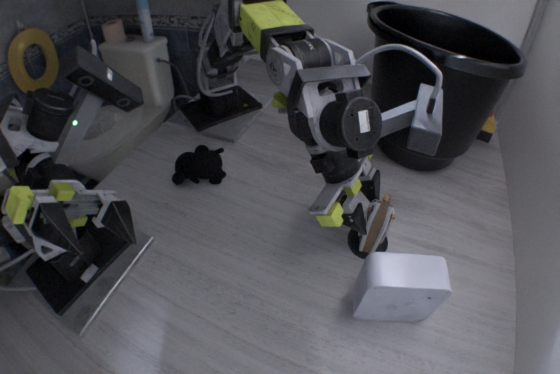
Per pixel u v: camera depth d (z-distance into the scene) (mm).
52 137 303
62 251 392
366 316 417
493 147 719
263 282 467
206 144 687
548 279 362
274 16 378
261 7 384
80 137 328
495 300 439
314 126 342
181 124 720
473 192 605
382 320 424
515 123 644
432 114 299
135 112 1416
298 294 455
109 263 457
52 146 304
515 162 601
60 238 249
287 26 366
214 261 489
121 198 574
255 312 434
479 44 570
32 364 343
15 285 427
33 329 381
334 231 534
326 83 380
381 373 373
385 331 414
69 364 355
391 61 496
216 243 512
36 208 249
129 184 600
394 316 410
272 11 383
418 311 392
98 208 345
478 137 732
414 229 538
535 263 413
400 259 368
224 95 705
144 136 1441
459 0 628
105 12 1356
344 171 401
